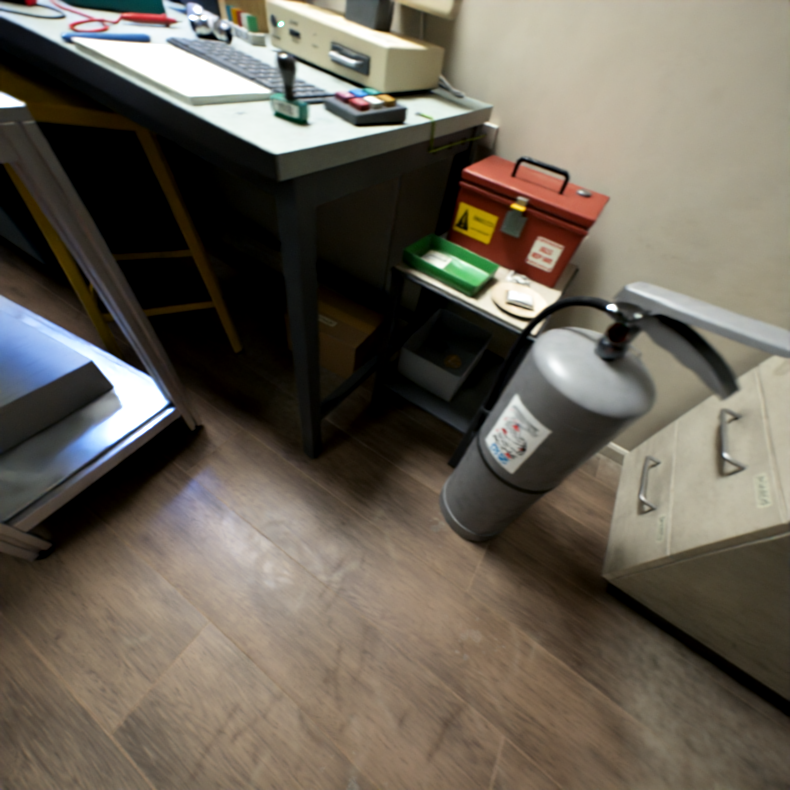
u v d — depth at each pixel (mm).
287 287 565
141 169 1267
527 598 870
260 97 491
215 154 485
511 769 676
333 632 757
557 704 748
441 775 654
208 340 1241
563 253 715
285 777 620
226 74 509
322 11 708
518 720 720
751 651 742
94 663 672
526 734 710
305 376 718
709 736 767
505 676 761
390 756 656
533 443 583
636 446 1134
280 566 821
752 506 595
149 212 1353
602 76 685
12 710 625
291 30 669
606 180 768
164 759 613
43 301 1223
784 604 625
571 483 1114
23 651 670
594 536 1009
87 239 564
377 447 1076
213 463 953
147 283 1377
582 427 510
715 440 771
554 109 745
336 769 635
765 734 790
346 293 1433
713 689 823
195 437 993
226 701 665
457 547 921
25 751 600
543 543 969
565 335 547
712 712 795
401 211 1073
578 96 716
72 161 1119
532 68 728
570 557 956
